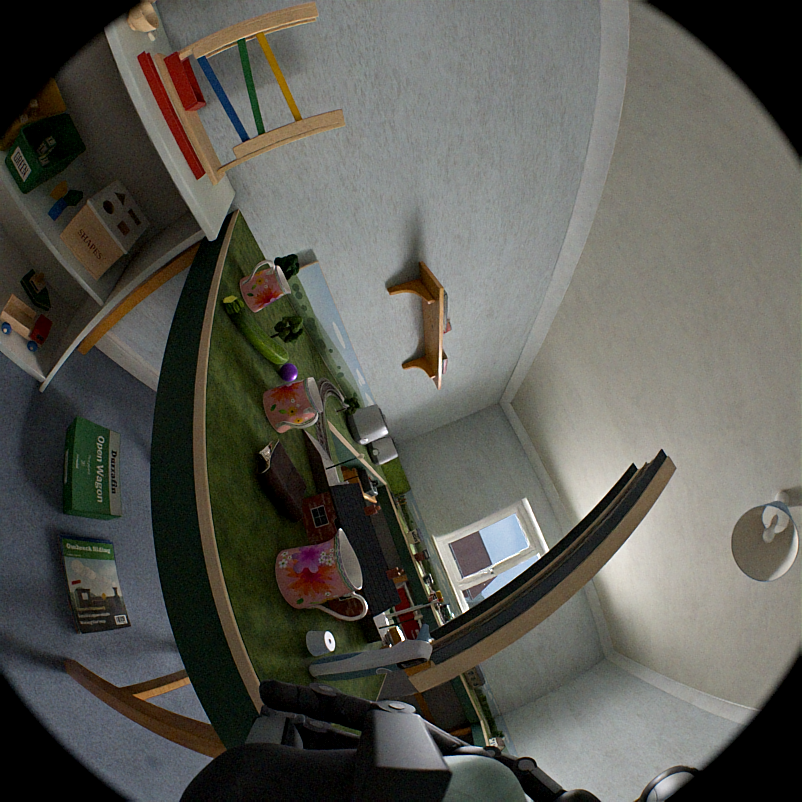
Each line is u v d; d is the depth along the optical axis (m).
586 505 1.848
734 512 0.482
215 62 0.173
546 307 1.573
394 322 1.317
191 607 0.174
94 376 0.629
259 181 0.555
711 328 0.536
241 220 0.589
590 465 1.696
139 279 0.376
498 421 2.817
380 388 1.806
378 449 1.751
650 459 1.077
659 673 0.692
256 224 0.672
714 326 0.518
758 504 0.343
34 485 0.265
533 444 2.567
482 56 0.311
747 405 0.422
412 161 0.651
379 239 0.893
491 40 0.248
